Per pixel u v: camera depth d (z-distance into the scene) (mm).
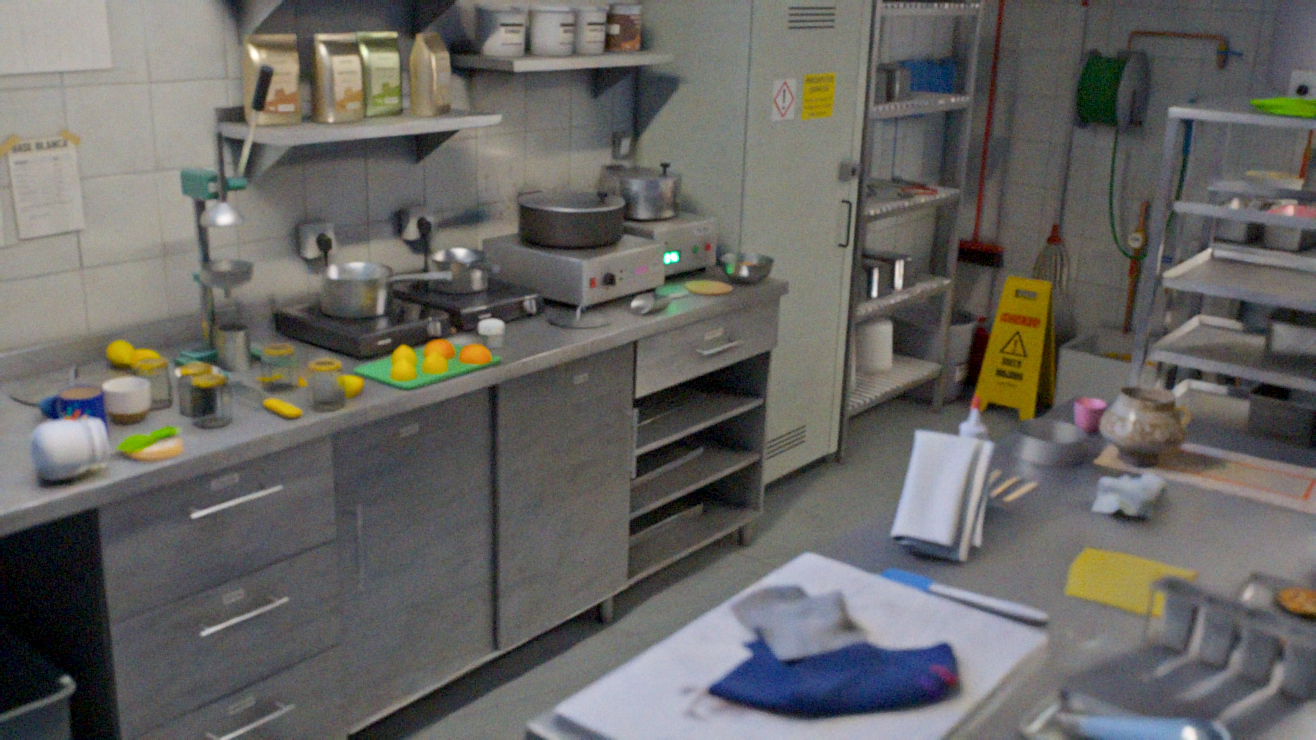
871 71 4473
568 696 3283
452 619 3115
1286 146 5136
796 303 4422
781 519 4392
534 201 3568
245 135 2991
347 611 2840
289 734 2755
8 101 2673
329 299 3107
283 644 2689
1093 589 1984
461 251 3491
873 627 1807
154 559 2401
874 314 4885
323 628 2767
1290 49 4671
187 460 2383
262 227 3223
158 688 2469
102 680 2425
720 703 1606
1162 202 2770
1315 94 4607
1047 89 5706
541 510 3261
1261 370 2743
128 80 2867
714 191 4123
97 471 2289
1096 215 5686
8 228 2729
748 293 3753
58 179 2787
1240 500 2353
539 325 3343
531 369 3078
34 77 2704
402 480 2886
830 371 4714
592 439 3363
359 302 3096
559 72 3940
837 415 4829
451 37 3573
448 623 3107
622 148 4223
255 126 2779
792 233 4306
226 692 2599
